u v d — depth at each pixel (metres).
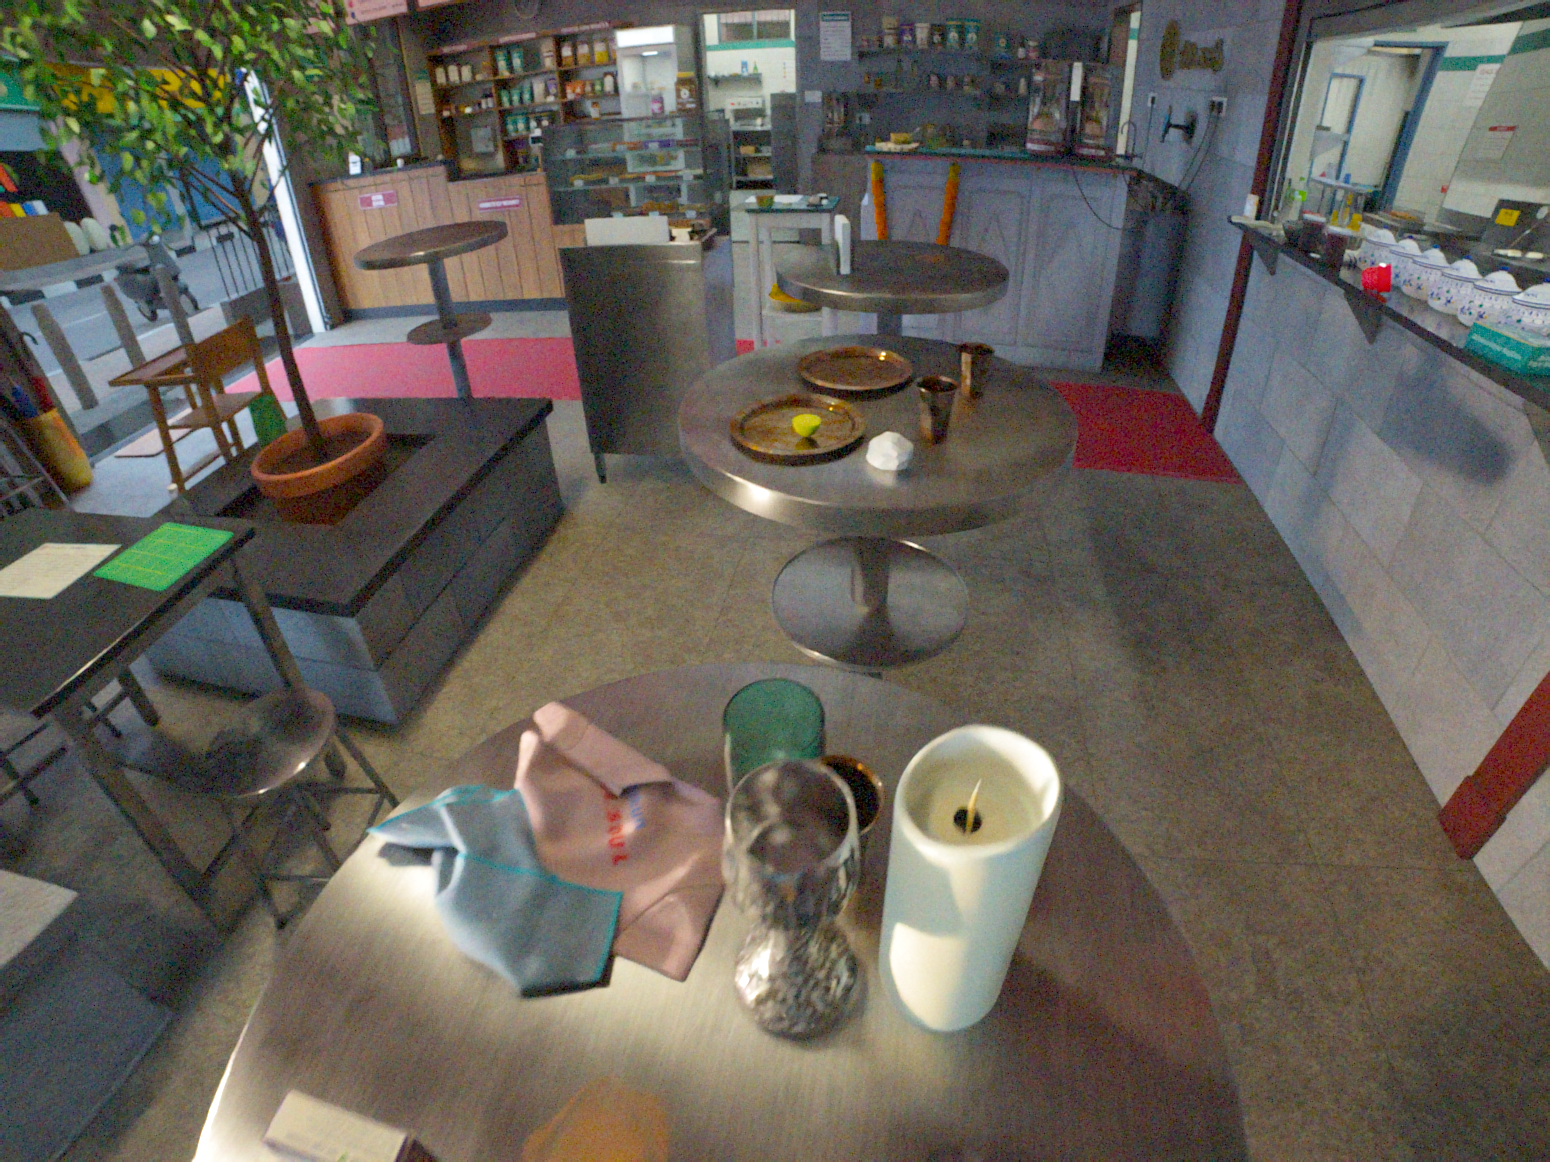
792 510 0.968
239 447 3.078
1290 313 2.659
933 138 3.636
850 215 6.382
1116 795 1.788
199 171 1.757
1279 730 1.917
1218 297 3.419
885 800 0.572
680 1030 0.433
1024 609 2.408
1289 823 1.666
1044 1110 0.383
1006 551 2.684
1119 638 2.273
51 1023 1.102
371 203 5.266
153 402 2.548
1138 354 4.451
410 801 0.576
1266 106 2.729
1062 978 0.447
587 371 2.883
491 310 5.629
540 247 5.280
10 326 3.265
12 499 3.327
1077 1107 0.382
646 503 3.042
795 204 3.436
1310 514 2.492
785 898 0.348
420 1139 0.372
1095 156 3.437
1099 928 0.473
